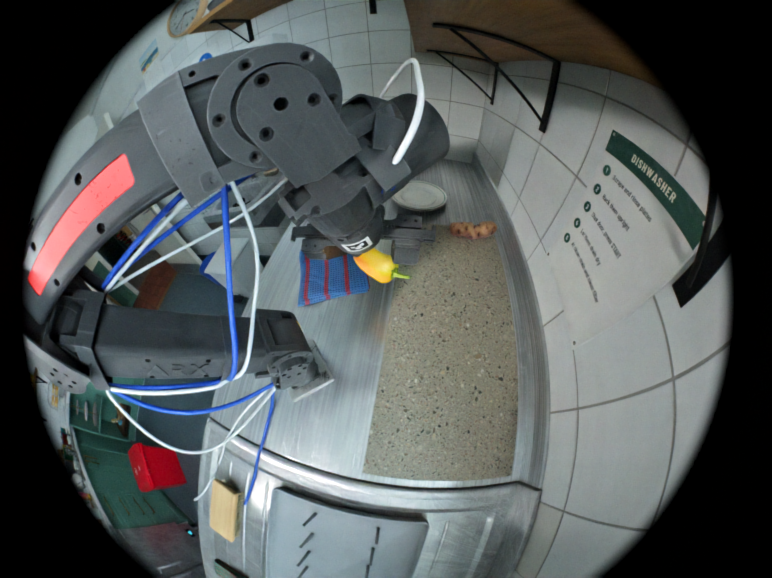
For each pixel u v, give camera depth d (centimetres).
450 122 59.9
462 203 55.7
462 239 47.3
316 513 19.7
